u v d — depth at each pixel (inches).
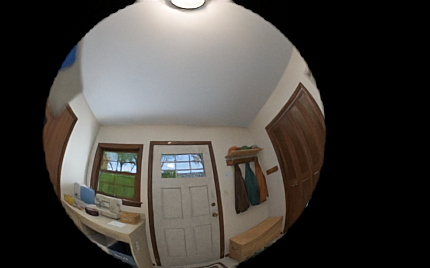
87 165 44.90
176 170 55.84
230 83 46.70
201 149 64.56
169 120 68.79
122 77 38.69
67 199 15.02
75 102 32.68
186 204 45.62
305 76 17.10
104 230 15.64
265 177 55.05
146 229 34.52
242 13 12.69
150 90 48.04
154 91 48.89
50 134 14.68
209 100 56.59
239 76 42.63
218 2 10.37
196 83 46.99
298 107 29.98
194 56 35.06
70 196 20.78
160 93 50.40
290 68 26.91
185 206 44.96
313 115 19.20
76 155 35.35
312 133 20.90
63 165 22.80
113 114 57.74
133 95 48.87
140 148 59.20
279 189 39.44
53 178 11.84
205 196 48.93
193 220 40.76
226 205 46.23
